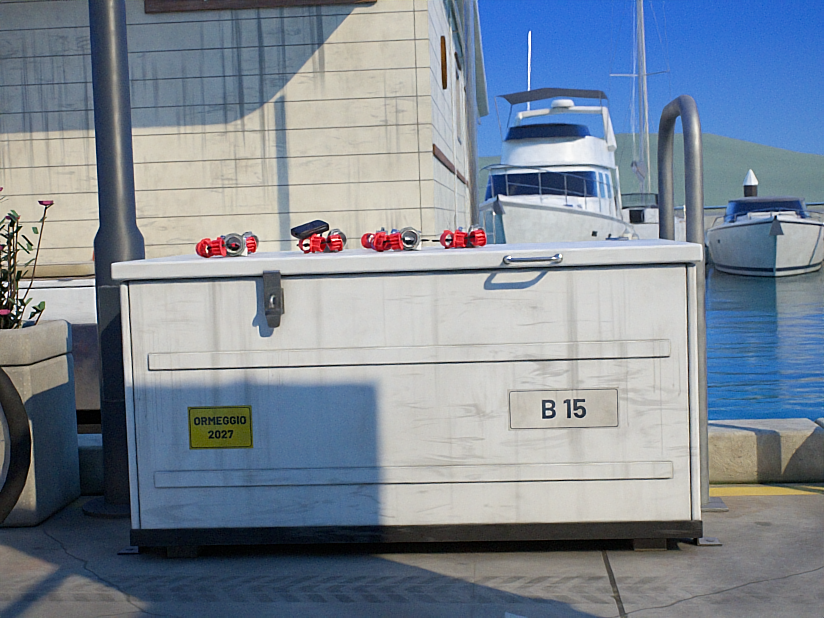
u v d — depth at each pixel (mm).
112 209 2639
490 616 1893
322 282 2213
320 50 5591
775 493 2642
